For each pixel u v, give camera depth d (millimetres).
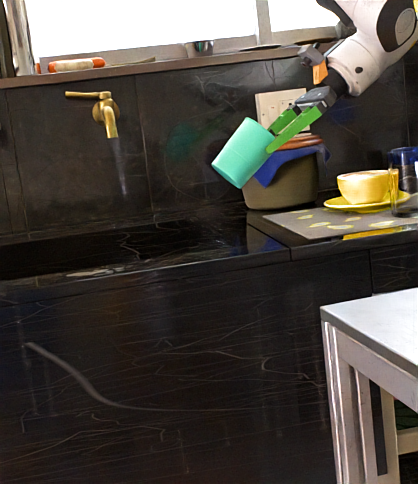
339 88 1209
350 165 1654
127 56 1655
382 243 1054
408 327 765
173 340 1023
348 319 818
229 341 1038
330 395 895
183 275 1010
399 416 1216
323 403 1077
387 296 892
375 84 1636
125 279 997
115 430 1027
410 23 1154
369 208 1225
